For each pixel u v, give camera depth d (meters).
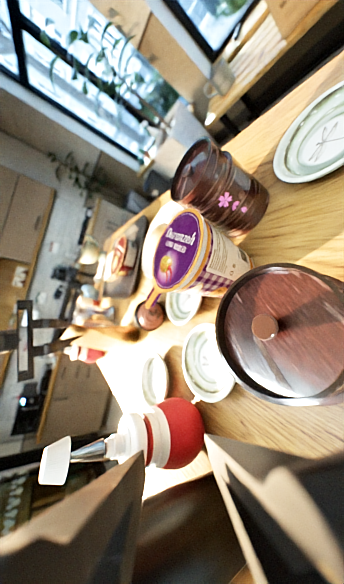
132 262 0.570
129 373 0.465
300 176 0.198
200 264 0.172
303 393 0.085
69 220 2.939
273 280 0.108
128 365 0.480
